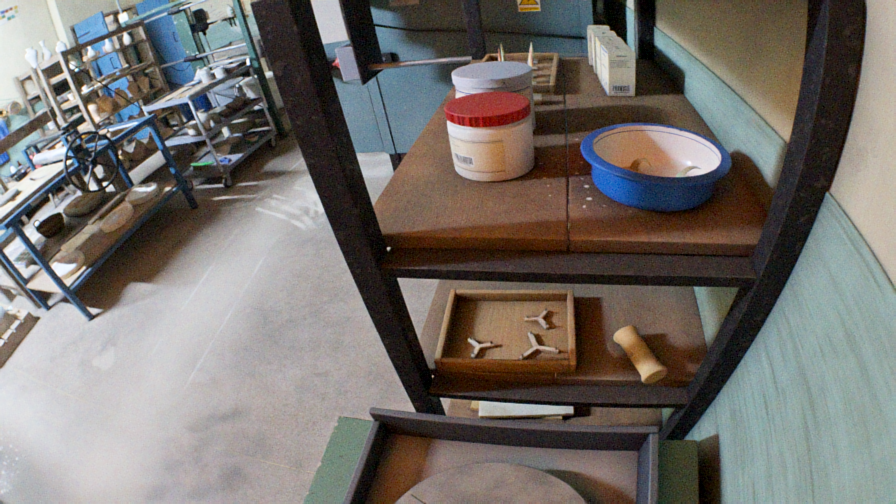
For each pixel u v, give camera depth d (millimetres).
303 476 1335
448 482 515
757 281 401
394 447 608
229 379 1713
